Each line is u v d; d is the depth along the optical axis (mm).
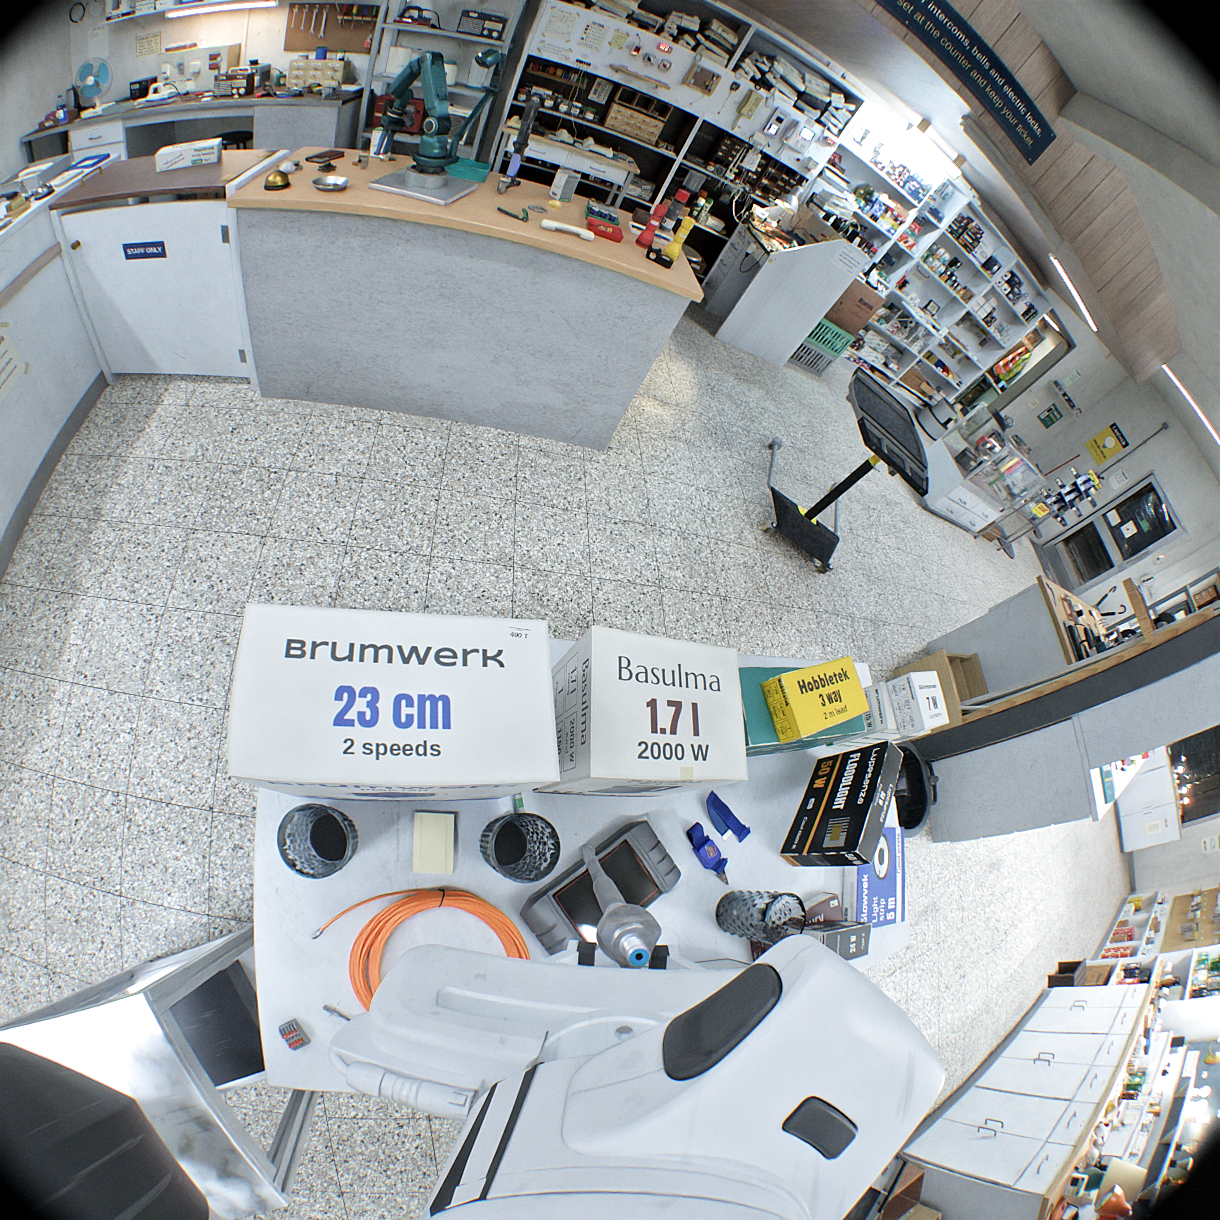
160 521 1232
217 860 946
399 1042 112
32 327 739
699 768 508
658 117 2144
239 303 1211
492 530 1718
